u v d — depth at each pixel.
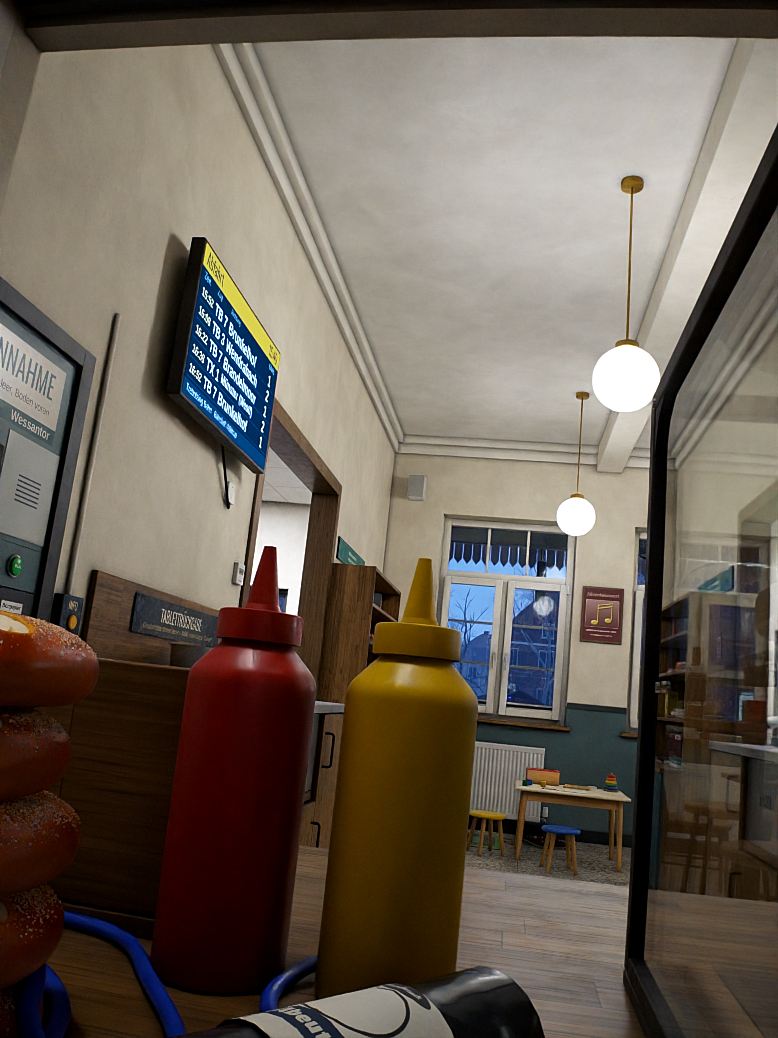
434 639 0.414
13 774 0.273
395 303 5.139
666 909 0.647
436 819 0.388
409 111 3.398
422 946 0.376
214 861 0.392
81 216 2.173
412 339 5.639
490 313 5.138
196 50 2.790
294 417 4.350
